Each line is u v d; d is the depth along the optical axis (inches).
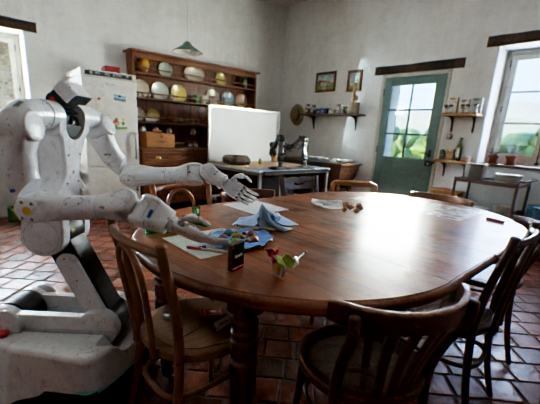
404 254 52.99
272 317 89.21
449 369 73.01
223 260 46.43
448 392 65.98
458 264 49.94
